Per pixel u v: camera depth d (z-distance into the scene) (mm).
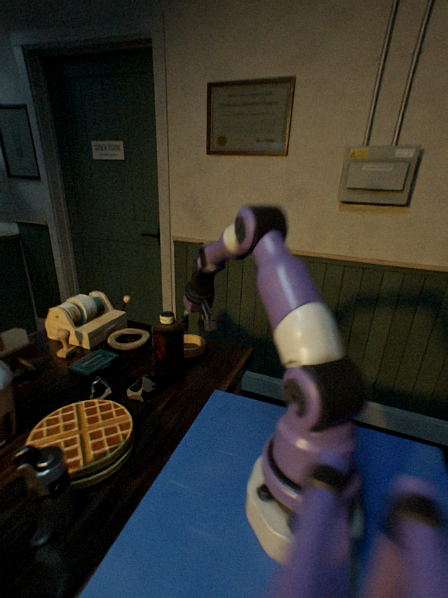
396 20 1328
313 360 342
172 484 474
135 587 358
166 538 404
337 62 1438
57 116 2191
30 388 730
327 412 320
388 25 1318
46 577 398
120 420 597
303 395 331
